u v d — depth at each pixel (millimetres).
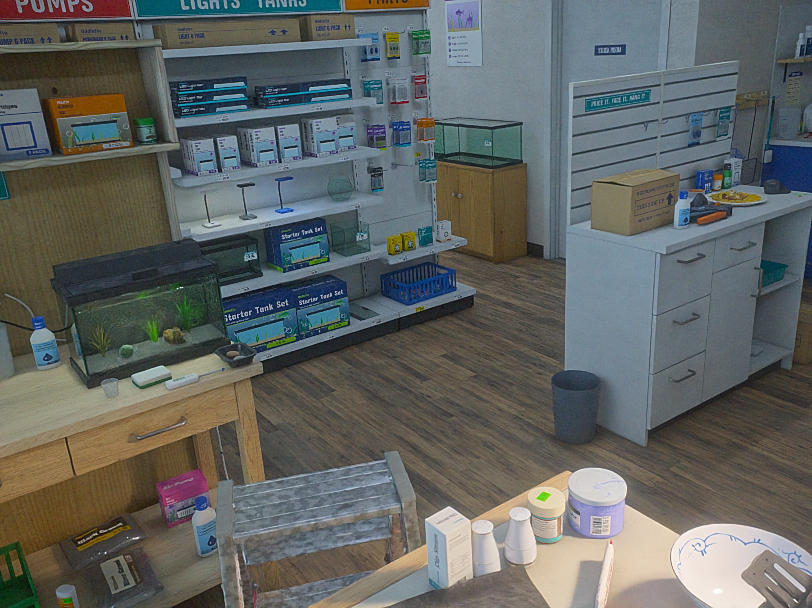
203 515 2287
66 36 3355
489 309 4792
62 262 2262
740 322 3301
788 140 4855
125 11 3484
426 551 1226
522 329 4439
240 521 1576
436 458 3146
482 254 5858
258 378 4011
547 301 4867
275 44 3659
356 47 4287
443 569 1108
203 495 2512
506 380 3806
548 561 1187
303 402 3710
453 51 6058
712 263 3050
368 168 4536
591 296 3166
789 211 3254
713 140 3638
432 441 3279
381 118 4505
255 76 3979
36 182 2167
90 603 2170
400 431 3379
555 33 5181
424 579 1165
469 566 1129
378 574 1181
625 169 3286
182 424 1982
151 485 2620
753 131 4898
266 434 3429
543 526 1213
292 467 3149
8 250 2169
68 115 2033
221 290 3833
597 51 4988
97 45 2008
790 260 3590
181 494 2468
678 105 3389
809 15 4898
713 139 3614
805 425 3232
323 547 1823
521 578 1144
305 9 3993
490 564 1137
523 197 5706
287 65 4069
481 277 5427
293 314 4051
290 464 3173
